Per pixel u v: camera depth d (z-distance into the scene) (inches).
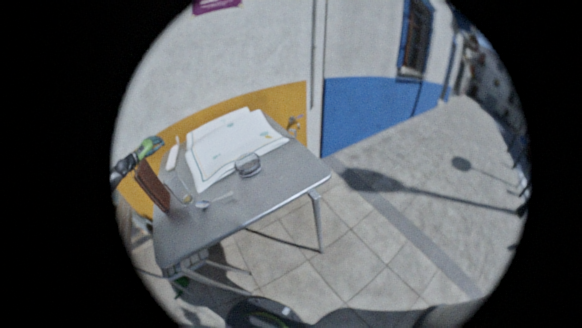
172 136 24.69
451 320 11.49
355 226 44.95
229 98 30.49
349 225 45.20
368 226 44.90
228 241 38.32
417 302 25.78
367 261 36.88
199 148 19.59
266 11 20.60
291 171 20.03
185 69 18.70
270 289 30.21
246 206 15.85
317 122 54.03
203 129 26.70
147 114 16.76
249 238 40.11
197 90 23.77
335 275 34.22
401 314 24.14
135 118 14.28
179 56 15.68
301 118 48.65
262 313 22.75
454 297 22.96
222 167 19.15
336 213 48.20
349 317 25.48
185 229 12.46
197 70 20.93
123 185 15.88
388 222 45.72
